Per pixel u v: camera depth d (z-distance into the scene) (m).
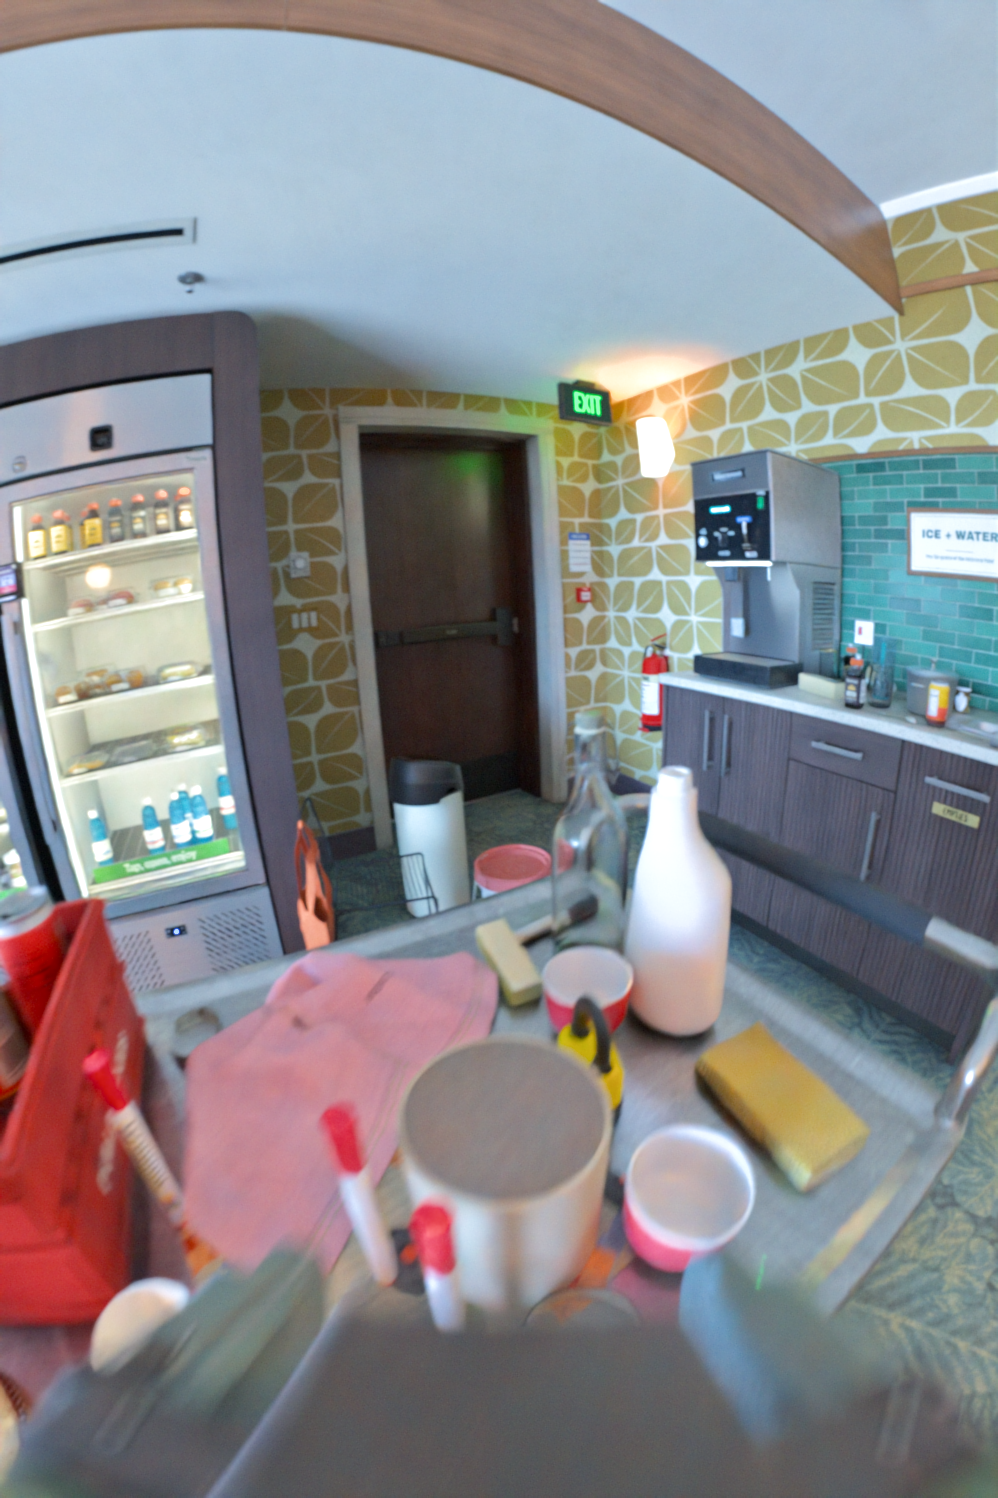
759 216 1.021
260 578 1.694
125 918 1.760
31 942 0.317
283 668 2.657
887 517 1.666
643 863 0.426
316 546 2.579
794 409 1.901
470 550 3.288
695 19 0.612
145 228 0.912
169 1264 0.247
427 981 0.520
